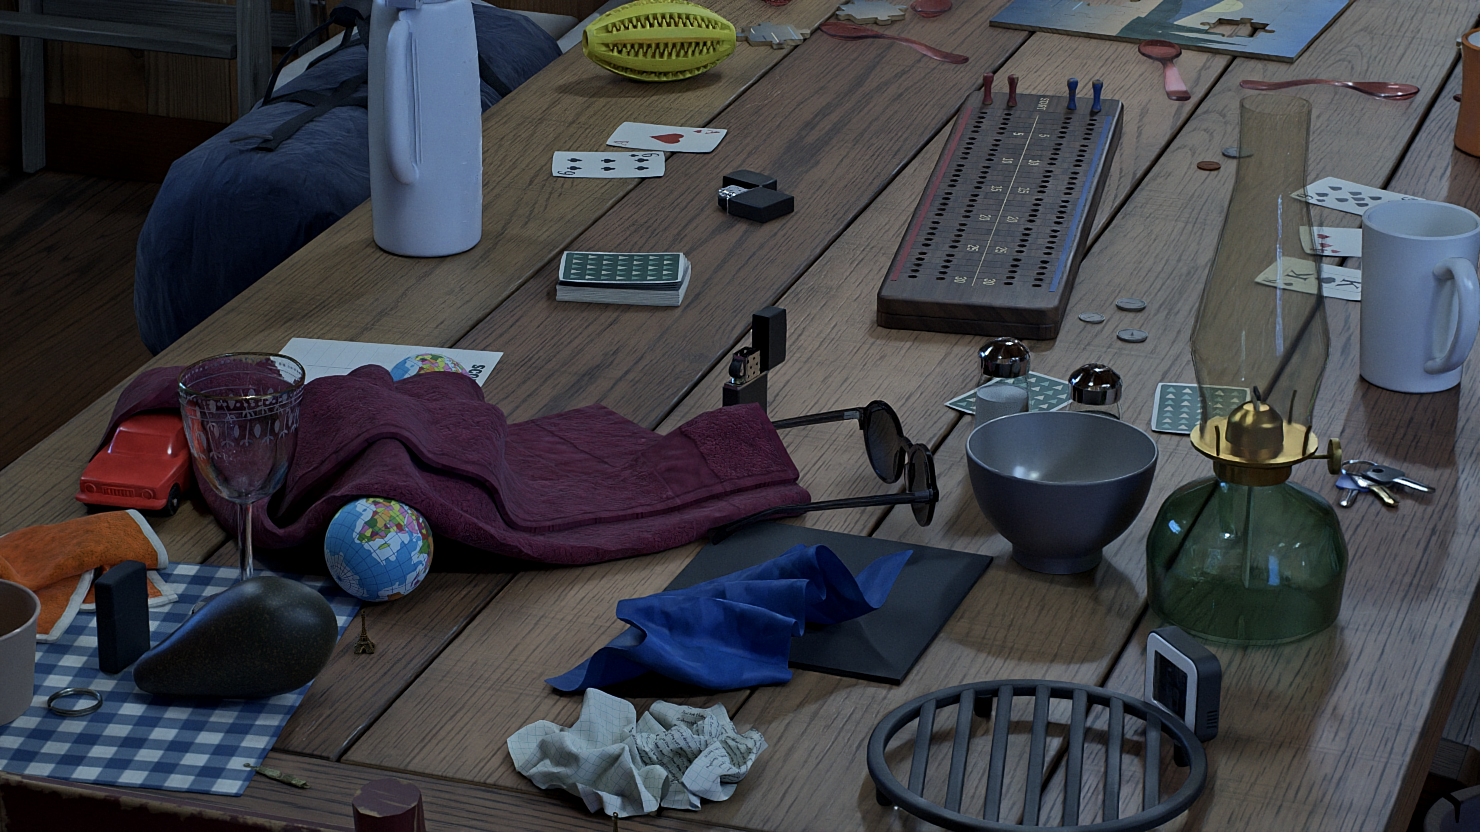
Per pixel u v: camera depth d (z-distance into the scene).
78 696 2.090
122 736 2.046
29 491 2.357
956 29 3.329
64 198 5.231
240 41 4.895
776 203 2.848
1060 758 2.044
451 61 2.710
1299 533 2.313
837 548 2.276
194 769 2.010
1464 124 3.006
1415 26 3.349
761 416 2.369
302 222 3.215
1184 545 2.296
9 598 2.096
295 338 2.607
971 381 2.544
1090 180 2.865
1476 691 3.833
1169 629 2.063
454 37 2.708
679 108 3.106
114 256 5.012
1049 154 2.924
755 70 3.207
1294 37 3.295
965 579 2.236
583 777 1.984
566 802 1.980
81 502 2.342
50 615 2.180
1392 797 1.993
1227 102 3.135
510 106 3.107
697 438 2.350
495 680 2.114
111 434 2.363
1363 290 2.529
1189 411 2.496
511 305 2.673
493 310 2.674
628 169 2.956
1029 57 3.250
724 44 3.170
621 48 3.140
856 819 1.967
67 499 2.346
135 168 5.295
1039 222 2.775
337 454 2.245
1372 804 1.986
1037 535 2.224
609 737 2.034
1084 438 2.304
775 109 3.107
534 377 2.545
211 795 1.985
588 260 2.711
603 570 2.253
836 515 2.332
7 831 1.590
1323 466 2.411
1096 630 2.182
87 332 4.749
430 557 2.198
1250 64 3.237
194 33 4.968
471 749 2.036
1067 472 2.306
